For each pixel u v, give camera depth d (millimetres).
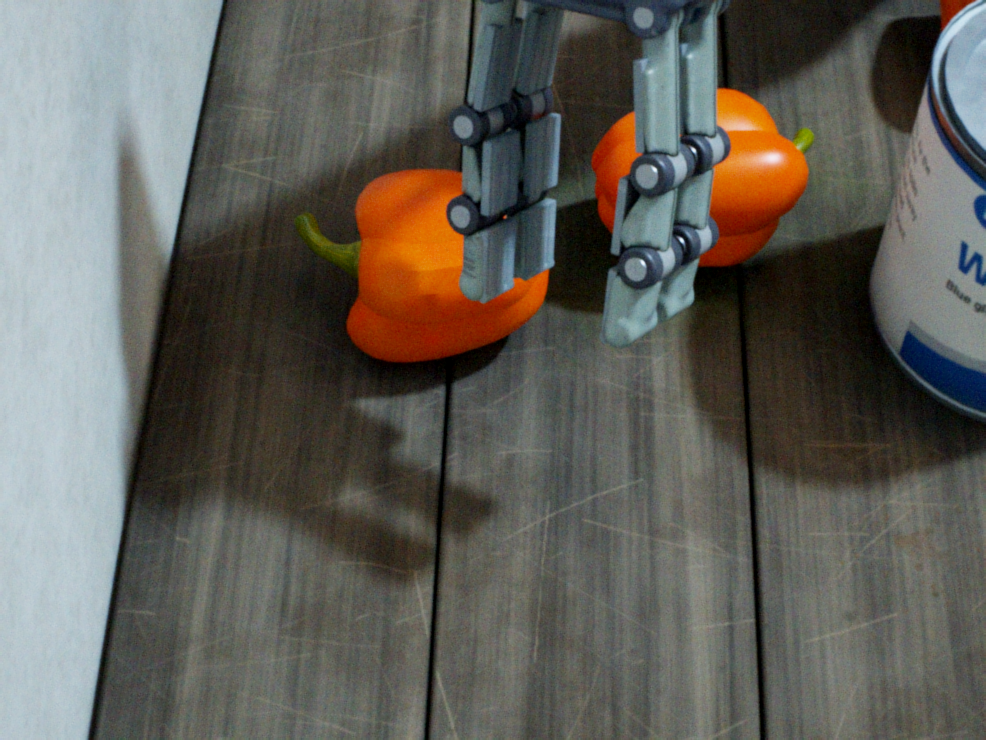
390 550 709
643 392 757
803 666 682
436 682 675
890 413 754
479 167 626
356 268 742
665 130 581
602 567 707
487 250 635
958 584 705
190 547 707
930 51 886
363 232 725
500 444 740
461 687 674
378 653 682
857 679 679
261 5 893
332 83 861
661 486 730
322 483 726
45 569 597
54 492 607
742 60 877
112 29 661
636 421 748
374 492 725
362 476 729
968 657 686
